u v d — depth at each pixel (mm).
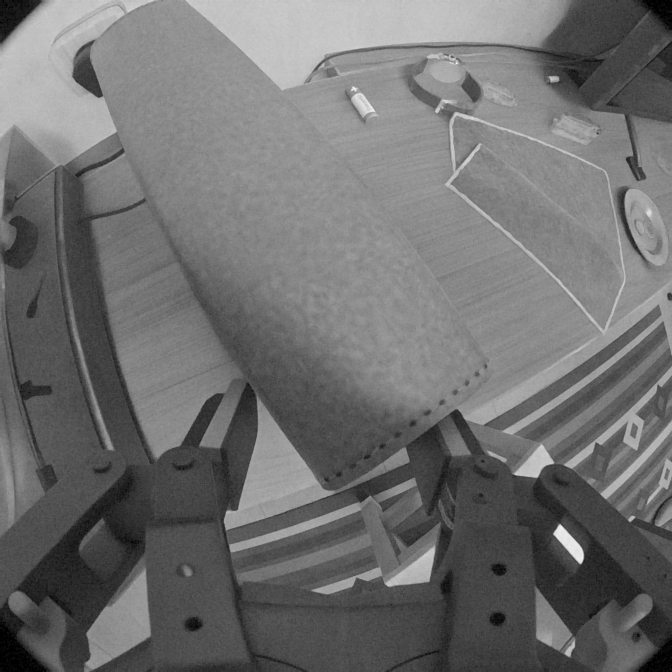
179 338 268
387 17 272
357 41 304
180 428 260
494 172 295
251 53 274
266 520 777
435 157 301
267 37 259
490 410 848
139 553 59
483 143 305
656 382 899
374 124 301
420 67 291
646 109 265
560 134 317
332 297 82
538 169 308
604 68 220
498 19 287
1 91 127
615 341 897
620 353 894
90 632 659
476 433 644
